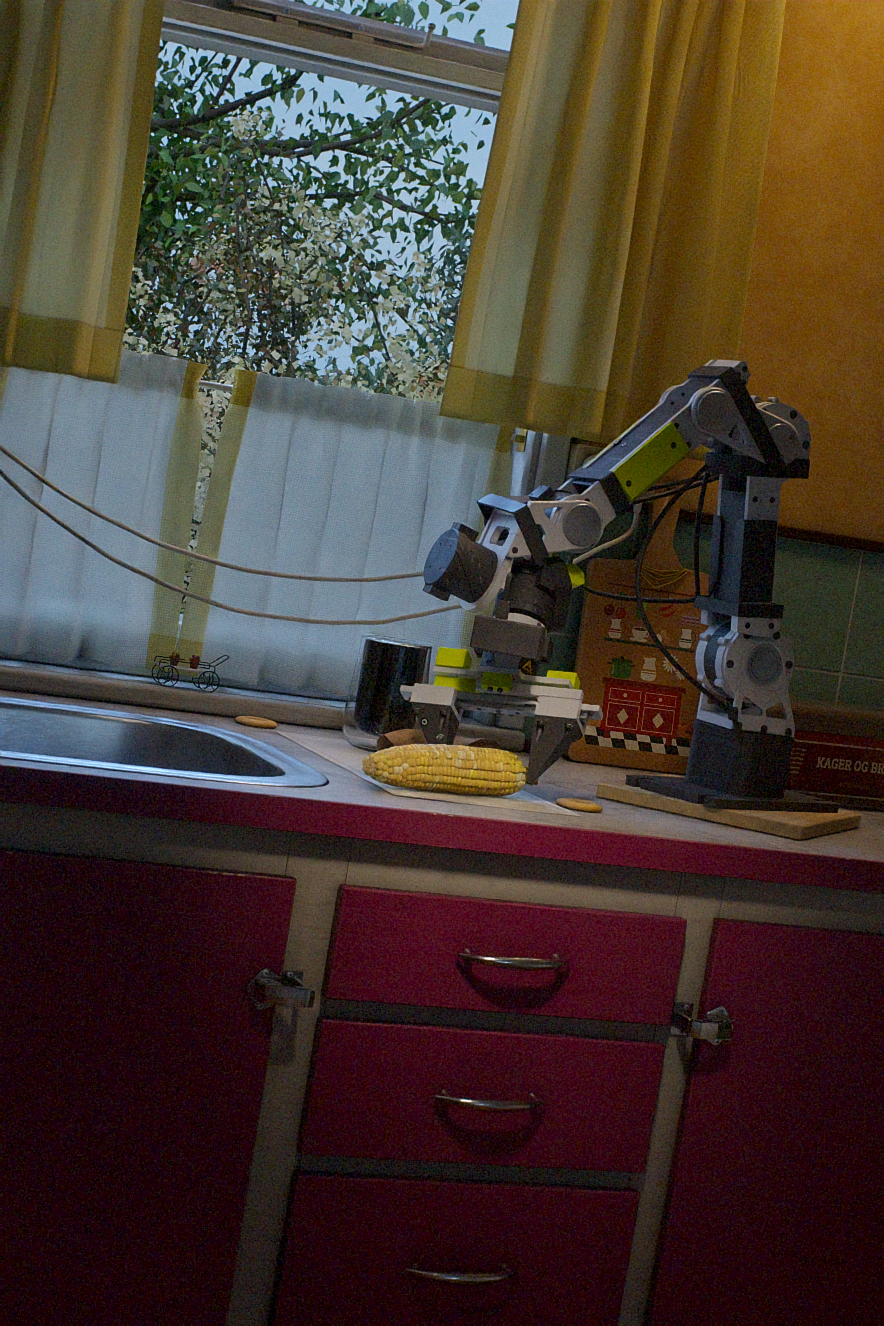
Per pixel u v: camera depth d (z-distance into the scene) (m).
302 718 2.840
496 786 2.460
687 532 3.000
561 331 2.838
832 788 2.918
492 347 2.821
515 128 2.764
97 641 2.825
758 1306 2.497
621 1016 2.403
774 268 3.005
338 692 2.902
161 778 2.237
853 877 2.467
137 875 2.218
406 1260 2.356
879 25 3.013
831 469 3.065
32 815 2.196
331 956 2.295
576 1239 2.416
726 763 2.635
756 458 2.594
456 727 2.519
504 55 2.956
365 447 2.877
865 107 3.020
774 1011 2.461
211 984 2.255
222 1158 2.279
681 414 2.560
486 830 2.324
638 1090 2.419
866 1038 2.501
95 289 2.642
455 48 2.932
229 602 2.867
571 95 2.810
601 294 2.818
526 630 2.421
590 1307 2.431
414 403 2.880
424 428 2.901
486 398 2.834
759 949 2.446
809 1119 2.490
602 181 2.827
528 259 2.837
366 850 2.309
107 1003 2.223
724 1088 2.452
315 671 2.925
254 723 2.754
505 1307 2.399
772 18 2.864
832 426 3.058
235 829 2.262
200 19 2.790
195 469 2.809
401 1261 2.355
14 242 2.572
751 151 2.885
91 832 2.216
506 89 2.752
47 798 2.176
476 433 2.916
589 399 2.824
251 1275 2.322
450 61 2.932
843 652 3.095
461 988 2.341
